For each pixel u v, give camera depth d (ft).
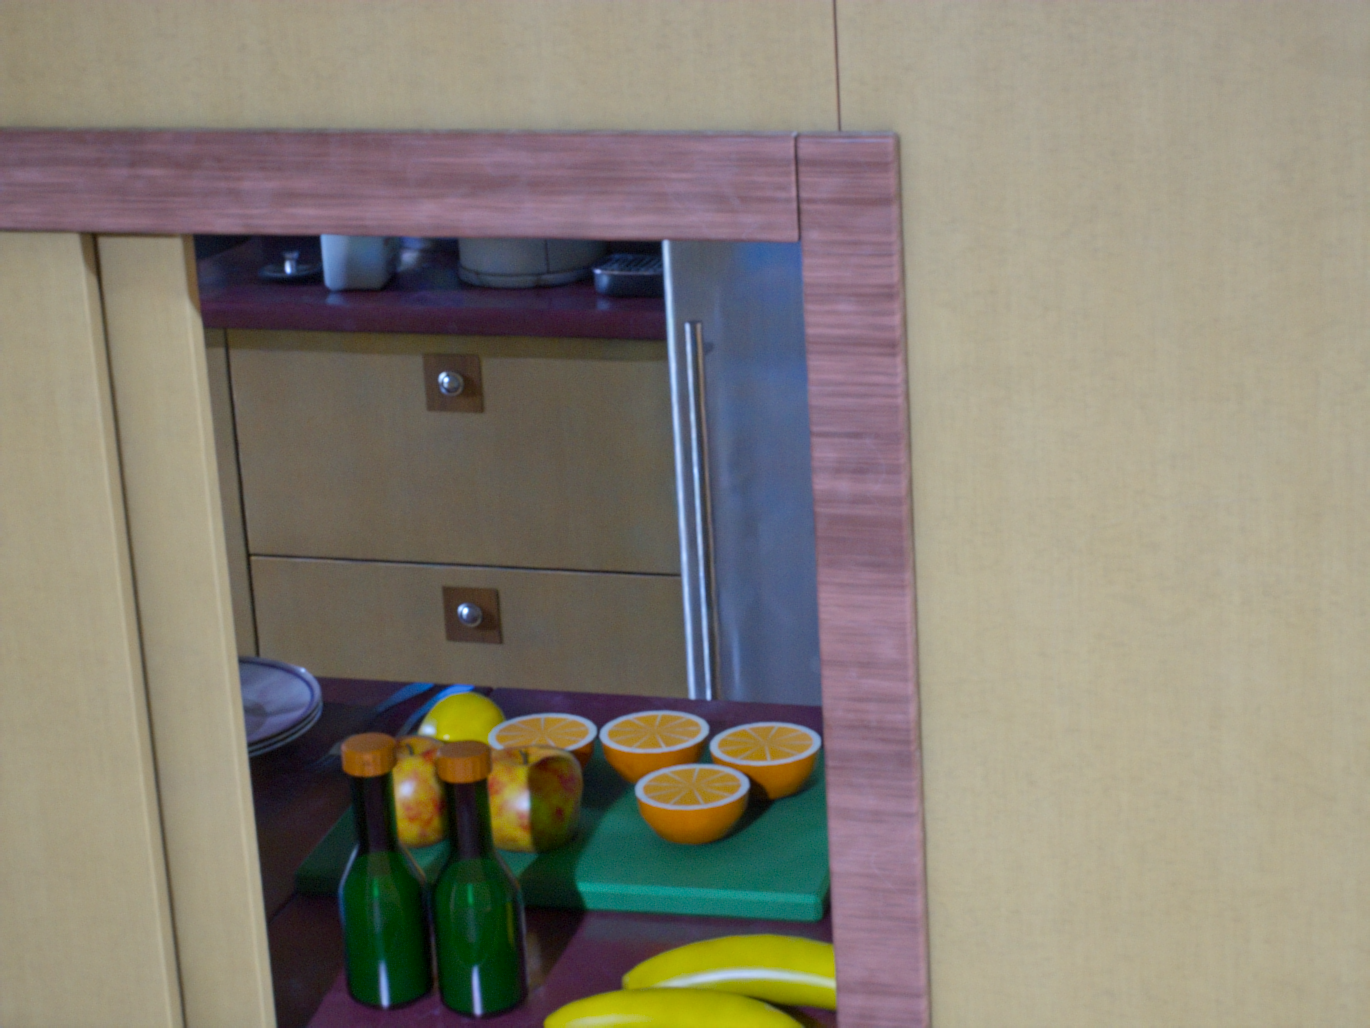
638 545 12.222
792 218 5.342
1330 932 5.497
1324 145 5.088
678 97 5.376
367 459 12.446
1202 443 5.296
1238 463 5.289
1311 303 5.172
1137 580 5.403
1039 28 5.163
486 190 5.486
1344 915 5.480
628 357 11.995
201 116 5.643
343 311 12.225
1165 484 5.337
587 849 7.168
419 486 12.417
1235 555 5.339
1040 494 5.406
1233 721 5.430
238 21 5.567
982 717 5.562
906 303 5.371
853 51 5.264
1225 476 5.302
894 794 5.613
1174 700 5.450
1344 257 5.133
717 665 11.812
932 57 5.229
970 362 5.370
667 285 11.605
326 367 12.375
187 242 5.866
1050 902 5.633
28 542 6.045
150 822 6.174
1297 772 5.425
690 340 11.438
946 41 5.214
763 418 11.645
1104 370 5.307
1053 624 5.471
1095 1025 5.681
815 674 11.899
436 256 12.902
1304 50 5.051
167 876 6.278
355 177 5.550
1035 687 5.516
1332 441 5.232
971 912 5.684
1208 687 5.425
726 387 11.650
